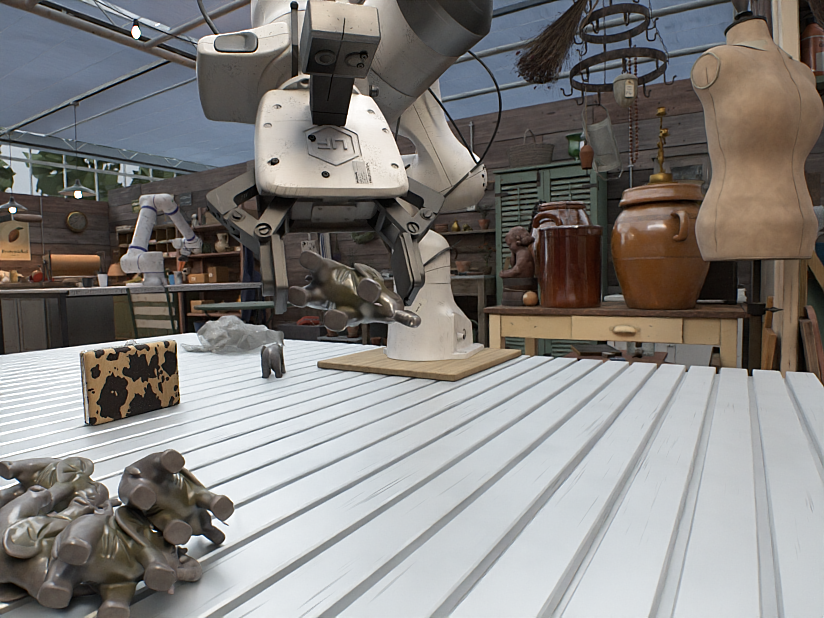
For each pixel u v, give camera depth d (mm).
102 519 265
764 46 1303
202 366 1023
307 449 523
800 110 1259
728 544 308
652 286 1930
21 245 6966
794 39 1451
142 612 256
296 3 381
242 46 368
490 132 4693
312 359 1081
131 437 562
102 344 1415
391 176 350
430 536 350
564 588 286
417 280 329
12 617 249
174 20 3921
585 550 323
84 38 4104
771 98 1233
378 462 472
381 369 895
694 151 3690
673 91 3899
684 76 5296
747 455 457
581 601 260
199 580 286
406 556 325
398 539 331
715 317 1835
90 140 7139
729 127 1292
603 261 4109
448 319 964
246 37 372
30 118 5499
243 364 1034
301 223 363
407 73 464
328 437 551
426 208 370
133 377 642
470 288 4317
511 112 4577
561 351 4100
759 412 595
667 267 1884
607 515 376
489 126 4693
